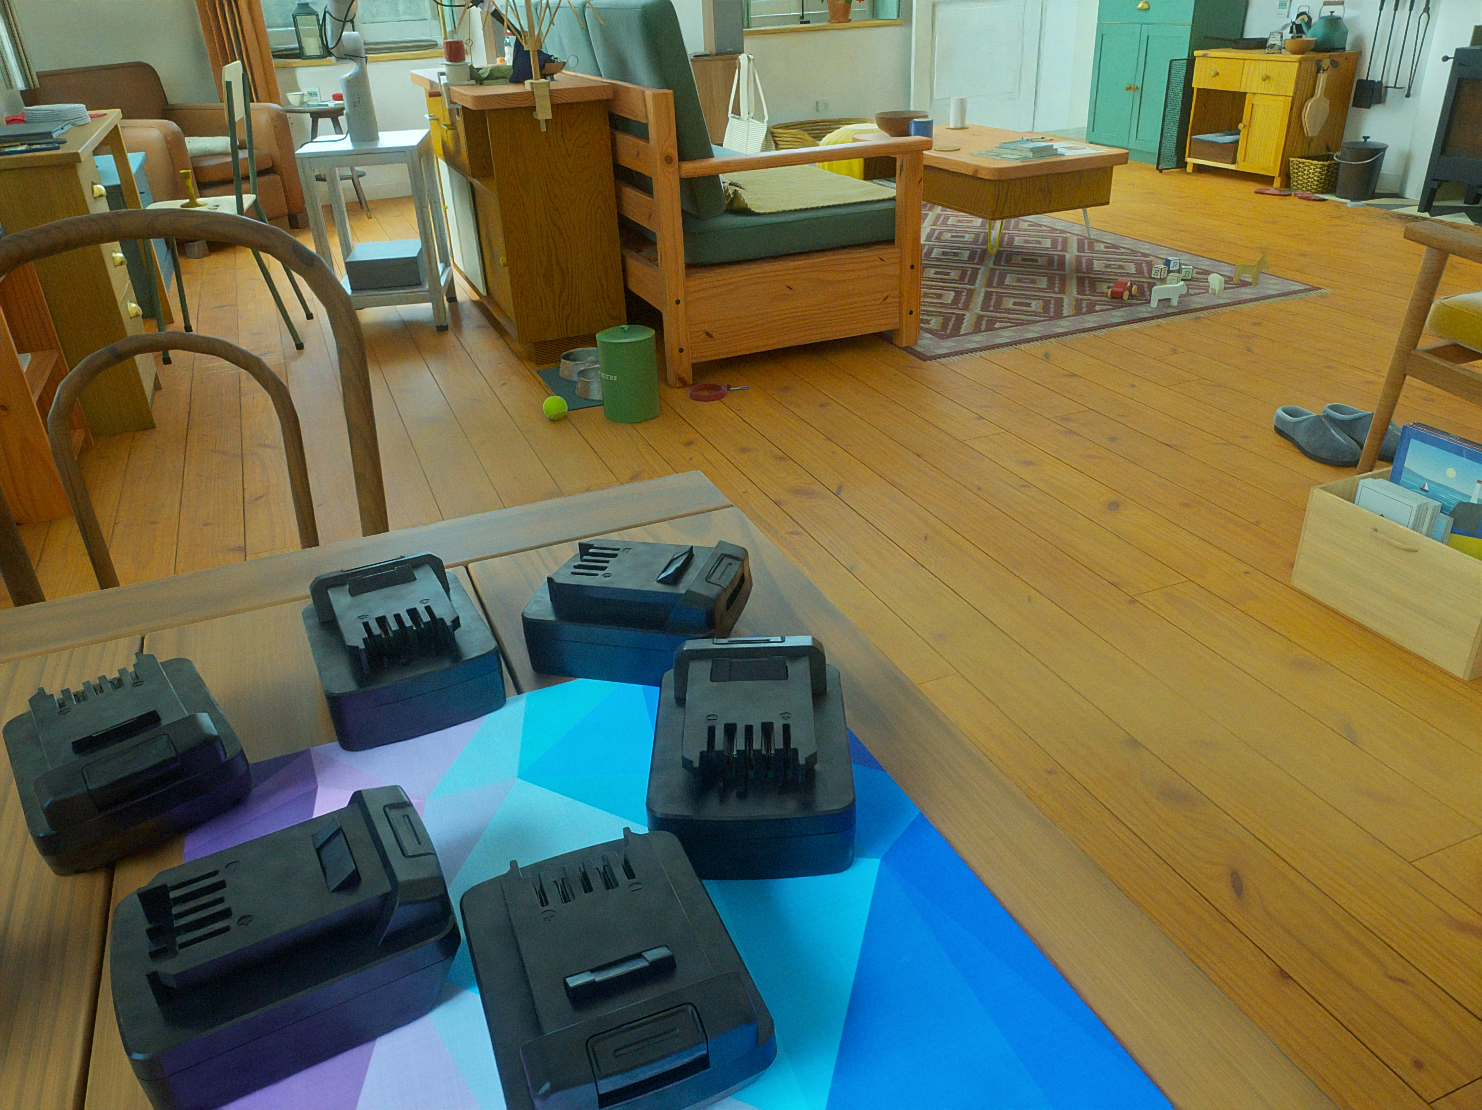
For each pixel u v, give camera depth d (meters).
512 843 0.451
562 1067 0.302
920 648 1.945
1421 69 5.052
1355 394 2.941
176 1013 0.342
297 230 5.657
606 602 0.553
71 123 3.326
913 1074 0.349
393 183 6.391
